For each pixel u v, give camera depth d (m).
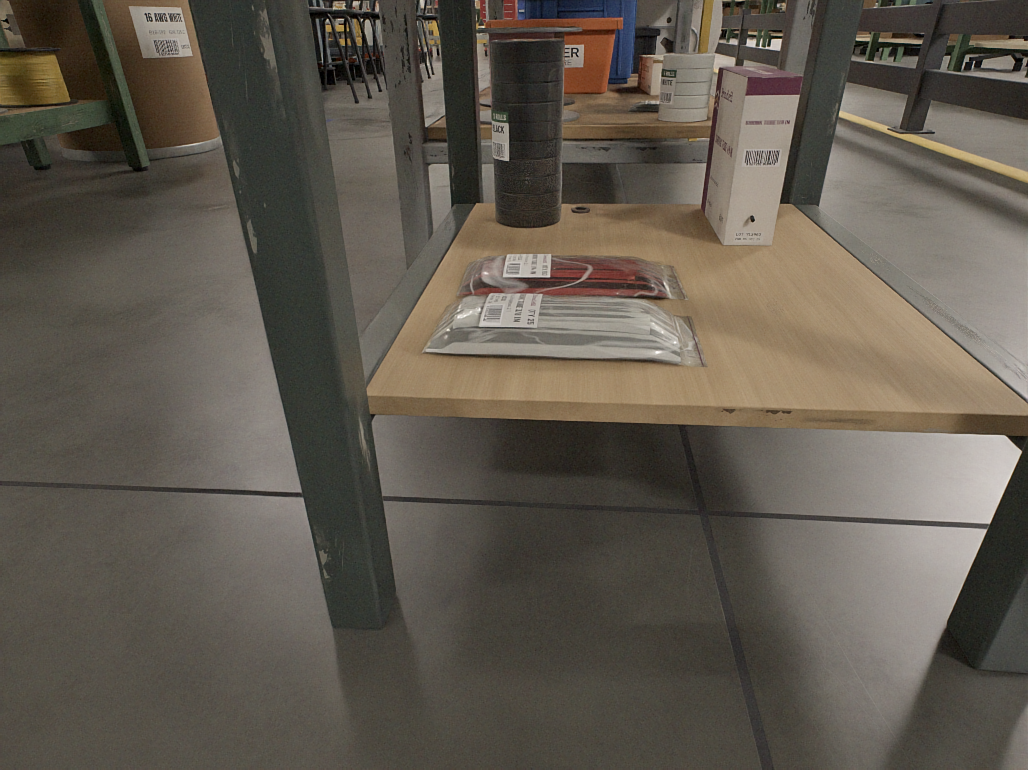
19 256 1.270
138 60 2.079
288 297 0.345
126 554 0.545
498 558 0.532
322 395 0.374
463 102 0.810
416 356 0.466
